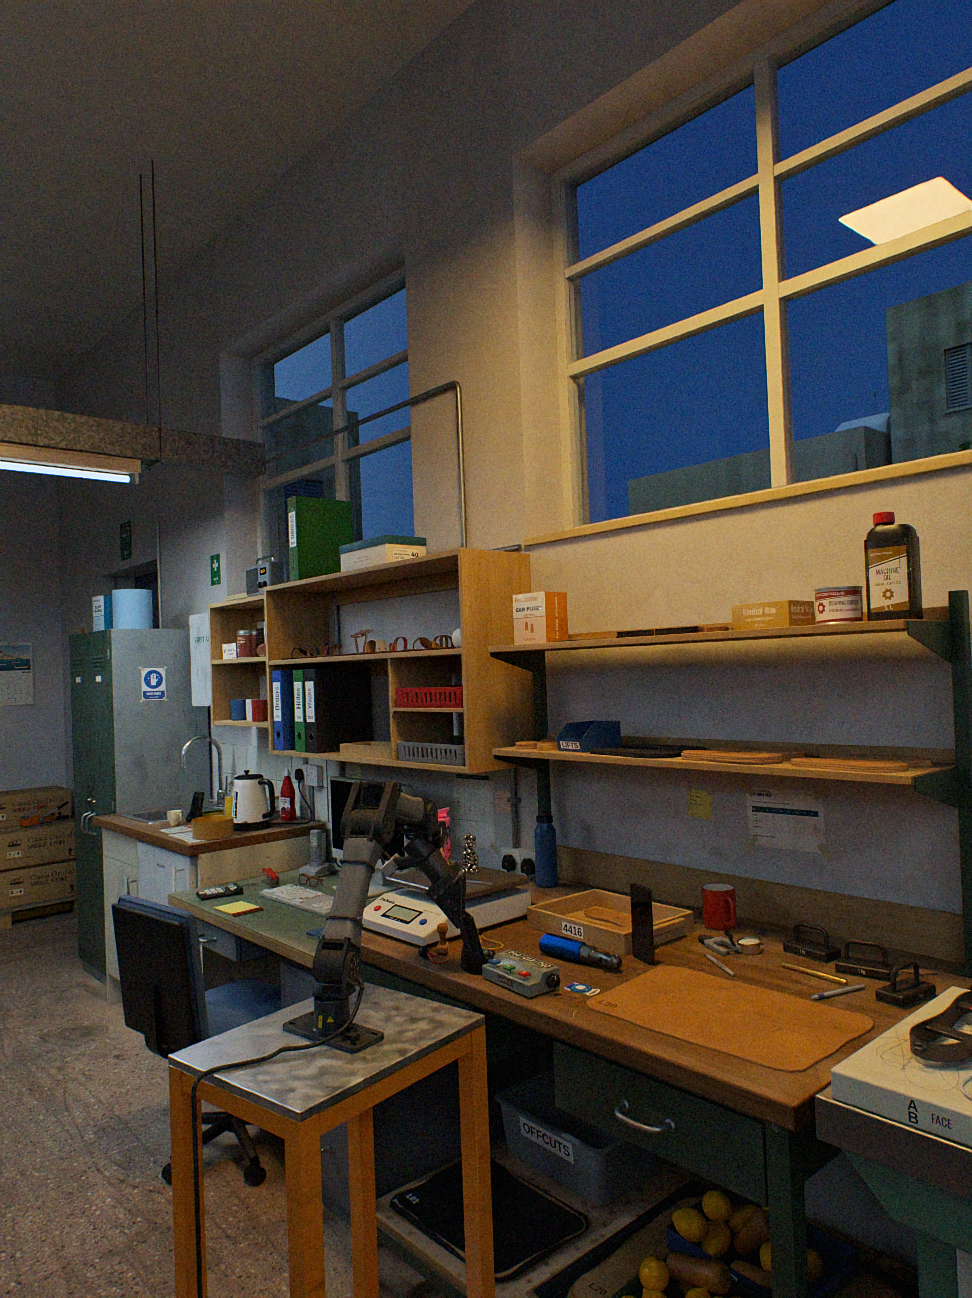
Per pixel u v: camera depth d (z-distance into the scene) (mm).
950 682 1905
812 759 1914
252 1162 2703
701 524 2372
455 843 3172
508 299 2920
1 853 5595
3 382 6417
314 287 3833
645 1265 1807
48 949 5163
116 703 4362
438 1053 1510
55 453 3599
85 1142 2976
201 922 3168
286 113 3581
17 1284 2282
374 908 2285
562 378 2984
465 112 3066
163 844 3591
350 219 3614
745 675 2280
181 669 4584
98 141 3720
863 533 2042
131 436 3774
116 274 4939
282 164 3937
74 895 5852
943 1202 1102
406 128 3321
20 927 5602
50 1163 2854
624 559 2572
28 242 4546
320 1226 1296
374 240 3489
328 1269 2295
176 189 4106
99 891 4492
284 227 4019
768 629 1918
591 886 2628
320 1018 1521
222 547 4551
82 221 4359
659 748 2310
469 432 3079
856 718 2062
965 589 1879
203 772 4642
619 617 2589
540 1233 2076
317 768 3822
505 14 2908
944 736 1916
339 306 4011
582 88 2662
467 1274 1591
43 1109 3218
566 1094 1688
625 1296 1745
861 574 2047
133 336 5427
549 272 2993
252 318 4264
